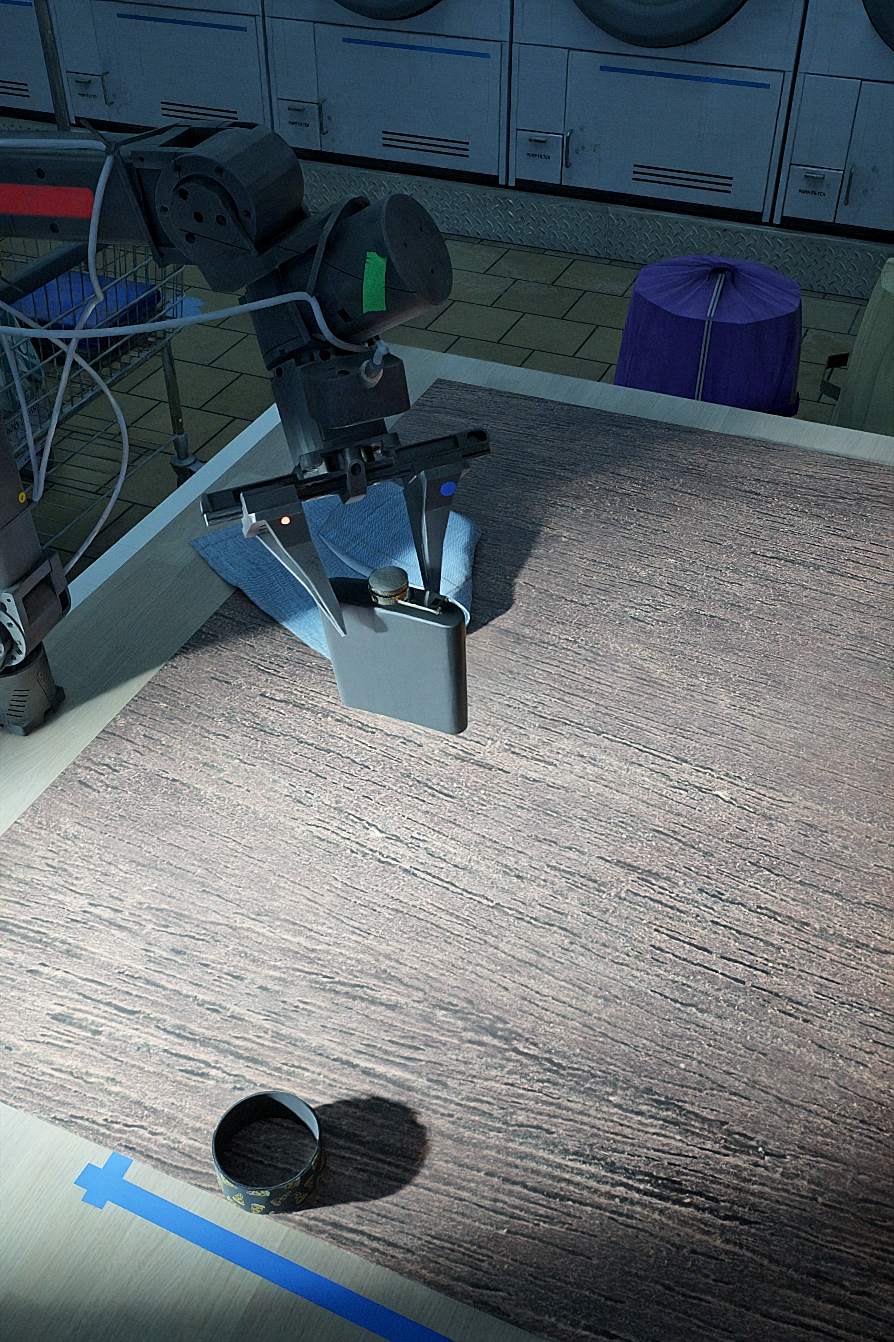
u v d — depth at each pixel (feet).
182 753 3.249
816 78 10.412
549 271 11.755
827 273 11.230
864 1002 2.654
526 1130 2.428
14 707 3.271
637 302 7.667
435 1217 2.294
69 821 3.062
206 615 3.723
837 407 7.523
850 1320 2.153
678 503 4.183
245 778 3.177
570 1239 2.263
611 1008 2.643
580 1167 2.369
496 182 12.044
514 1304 2.174
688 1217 2.294
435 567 2.373
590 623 3.675
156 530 4.096
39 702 3.310
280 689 3.446
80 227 2.317
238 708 3.385
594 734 3.303
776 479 4.301
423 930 2.803
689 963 2.733
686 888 2.897
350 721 3.344
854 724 3.333
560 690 3.441
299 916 2.834
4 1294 2.198
